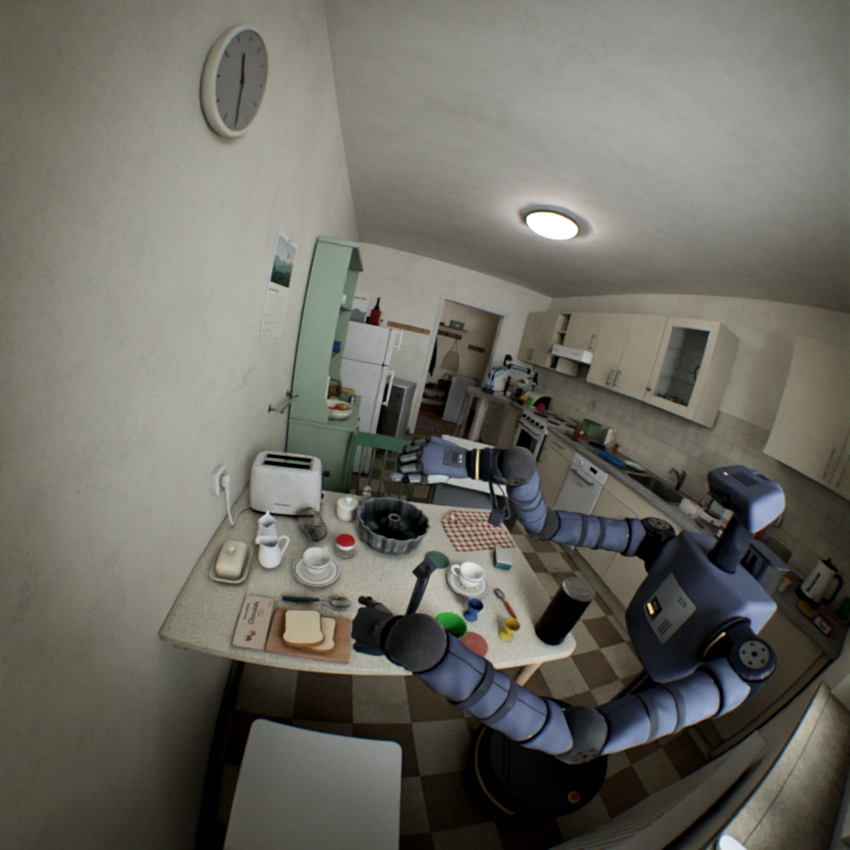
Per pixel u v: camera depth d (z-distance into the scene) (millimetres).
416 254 3771
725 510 1468
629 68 417
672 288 2089
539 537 744
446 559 1060
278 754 510
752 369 1489
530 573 1077
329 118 939
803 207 467
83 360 280
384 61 649
